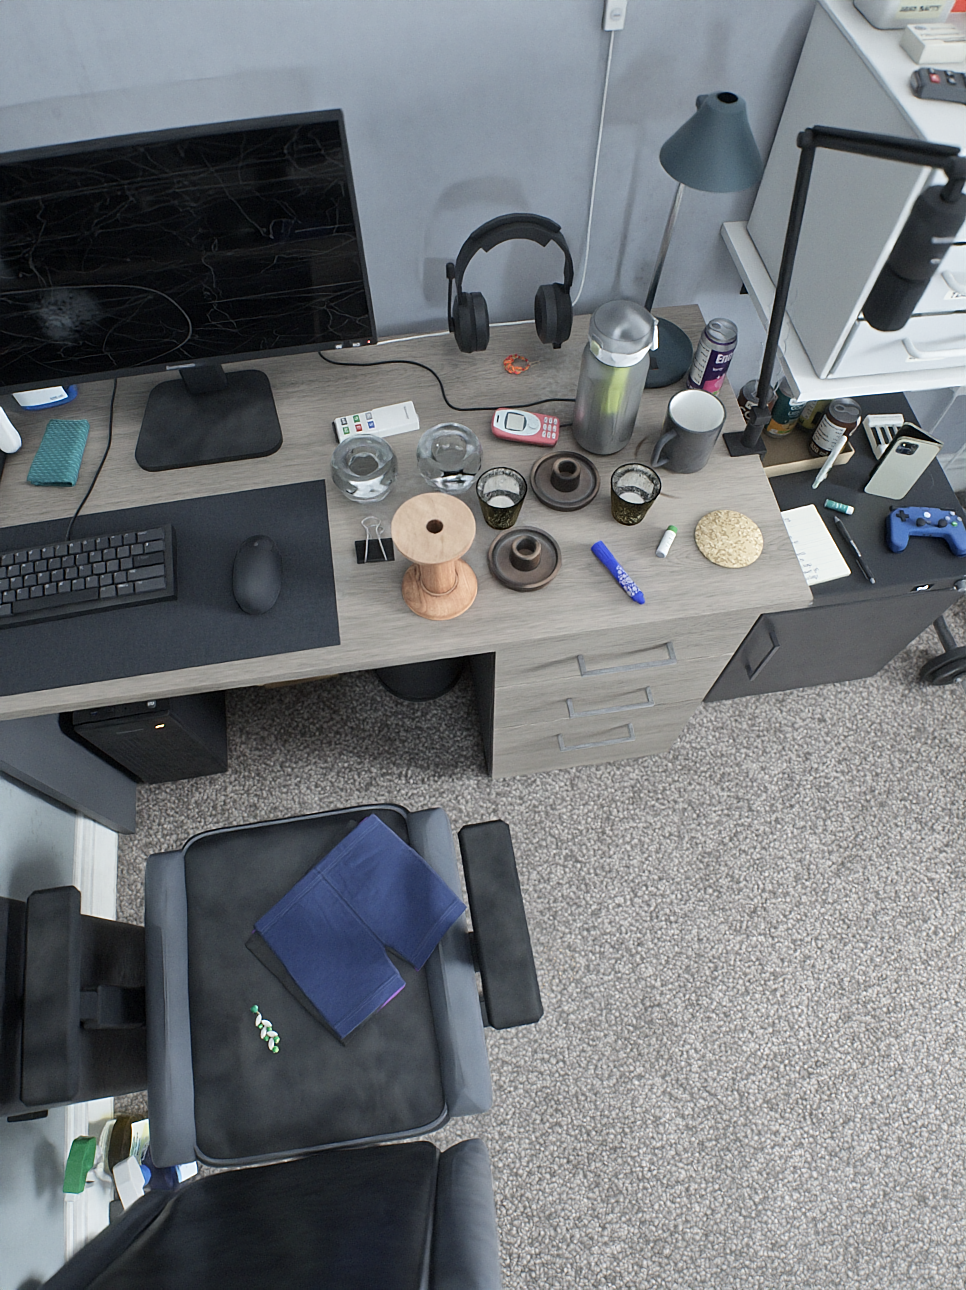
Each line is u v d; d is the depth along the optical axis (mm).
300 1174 875
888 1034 1484
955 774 1710
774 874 1619
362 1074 1035
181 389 1205
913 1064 1459
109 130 947
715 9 927
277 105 958
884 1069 1457
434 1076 1039
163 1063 1028
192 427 1171
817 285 1028
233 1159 999
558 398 1205
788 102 1017
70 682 1002
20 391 1048
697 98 884
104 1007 1019
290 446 1170
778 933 1568
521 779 1708
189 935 1117
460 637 1033
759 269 1169
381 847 1160
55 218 838
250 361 1245
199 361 1058
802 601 1060
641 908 1591
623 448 1169
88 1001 989
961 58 826
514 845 1647
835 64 898
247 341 1041
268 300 988
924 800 1685
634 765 1722
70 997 909
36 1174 1174
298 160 830
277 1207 771
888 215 855
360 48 913
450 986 1072
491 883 986
